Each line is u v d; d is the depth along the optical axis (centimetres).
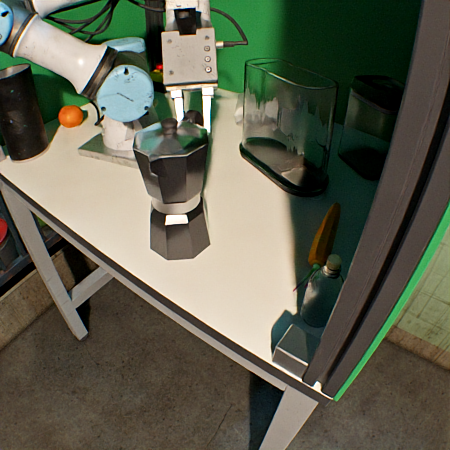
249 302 43.2
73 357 119.4
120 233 52.1
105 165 66.3
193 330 47.0
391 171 17.1
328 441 98.3
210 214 55.4
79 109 78.0
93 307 136.7
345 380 30.5
